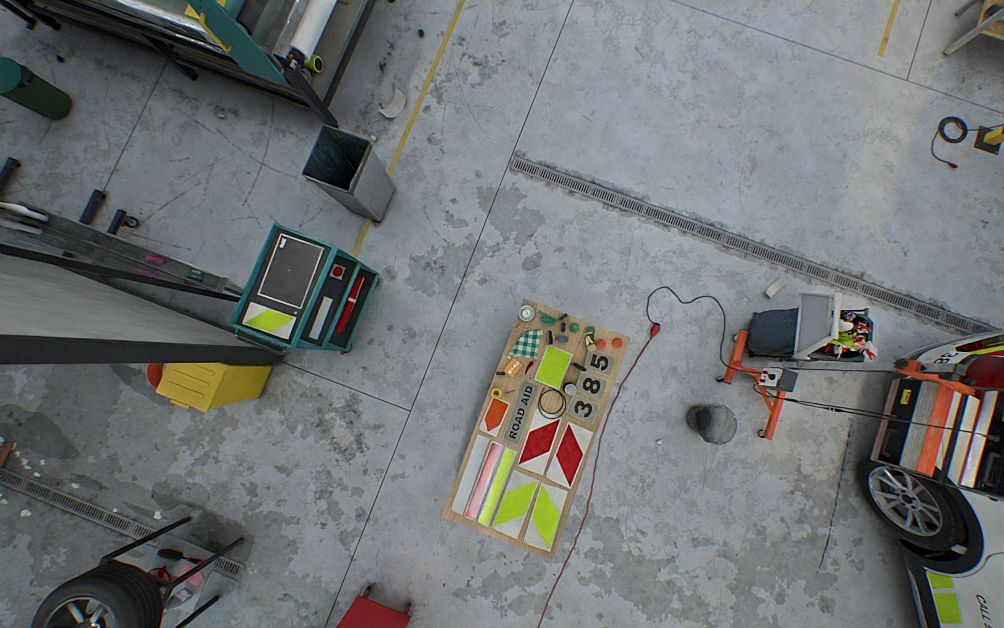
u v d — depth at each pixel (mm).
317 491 2851
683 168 3080
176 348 1997
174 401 2396
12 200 3048
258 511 2838
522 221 3039
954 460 2166
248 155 3084
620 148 3094
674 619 2775
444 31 3183
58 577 2794
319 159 2523
